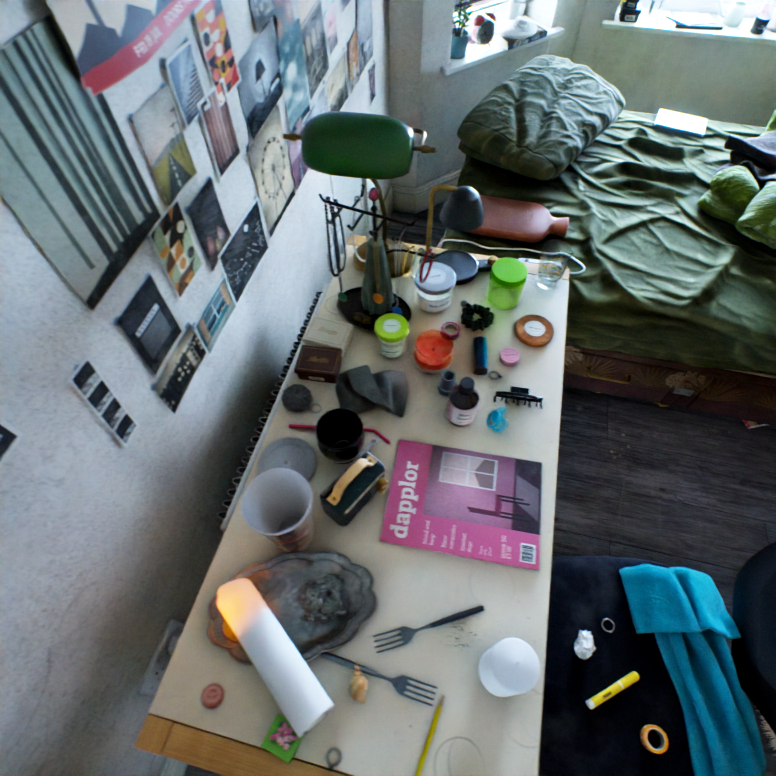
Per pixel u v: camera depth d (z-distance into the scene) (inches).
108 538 33.81
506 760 29.75
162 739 30.35
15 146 21.98
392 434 41.76
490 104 71.81
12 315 23.54
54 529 28.81
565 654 41.70
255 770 29.52
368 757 29.85
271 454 40.78
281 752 29.18
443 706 31.24
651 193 72.11
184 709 31.19
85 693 34.64
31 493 26.68
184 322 37.73
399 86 83.64
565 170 75.69
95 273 27.92
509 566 35.88
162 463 38.51
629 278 63.15
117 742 39.96
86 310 27.97
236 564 36.01
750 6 87.26
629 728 38.89
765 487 70.21
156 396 36.05
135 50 26.61
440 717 30.93
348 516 36.14
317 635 33.31
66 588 30.74
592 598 44.08
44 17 22.24
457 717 30.93
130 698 40.60
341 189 69.13
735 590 41.78
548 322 47.76
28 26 21.61
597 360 70.25
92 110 25.60
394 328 43.70
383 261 44.15
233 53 36.89
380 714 31.02
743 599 41.07
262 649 30.08
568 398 78.38
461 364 45.70
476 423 42.32
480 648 33.01
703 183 73.45
